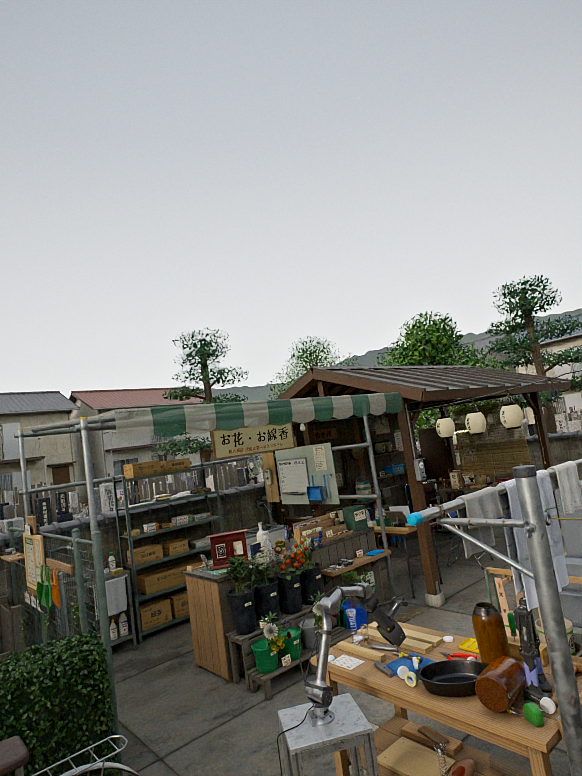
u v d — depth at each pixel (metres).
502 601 3.545
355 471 8.249
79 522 5.470
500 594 3.549
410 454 5.332
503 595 3.534
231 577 4.138
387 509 8.097
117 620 5.585
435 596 5.155
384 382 5.439
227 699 3.829
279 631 3.757
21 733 2.322
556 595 1.169
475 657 2.304
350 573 4.642
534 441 9.780
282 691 3.830
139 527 5.928
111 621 5.103
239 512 6.848
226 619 4.160
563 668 1.152
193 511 6.410
